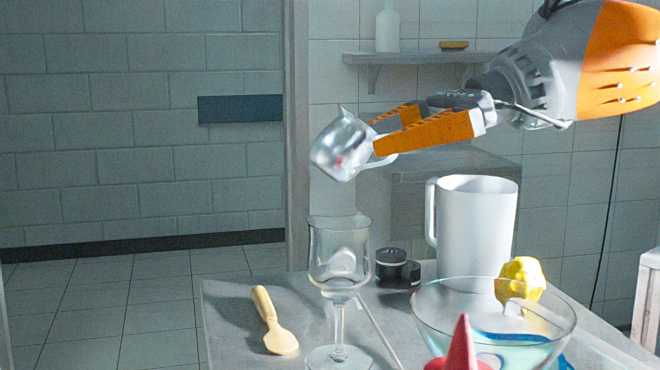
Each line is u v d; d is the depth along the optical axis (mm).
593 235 2401
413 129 636
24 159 3336
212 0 3362
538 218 2328
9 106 3258
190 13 3352
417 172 1780
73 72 3290
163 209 3566
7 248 3412
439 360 313
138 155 3464
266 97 3529
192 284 3158
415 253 2246
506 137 2219
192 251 3615
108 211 3499
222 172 3593
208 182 3588
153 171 3503
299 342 765
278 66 3523
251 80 3508
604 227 2404
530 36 718
